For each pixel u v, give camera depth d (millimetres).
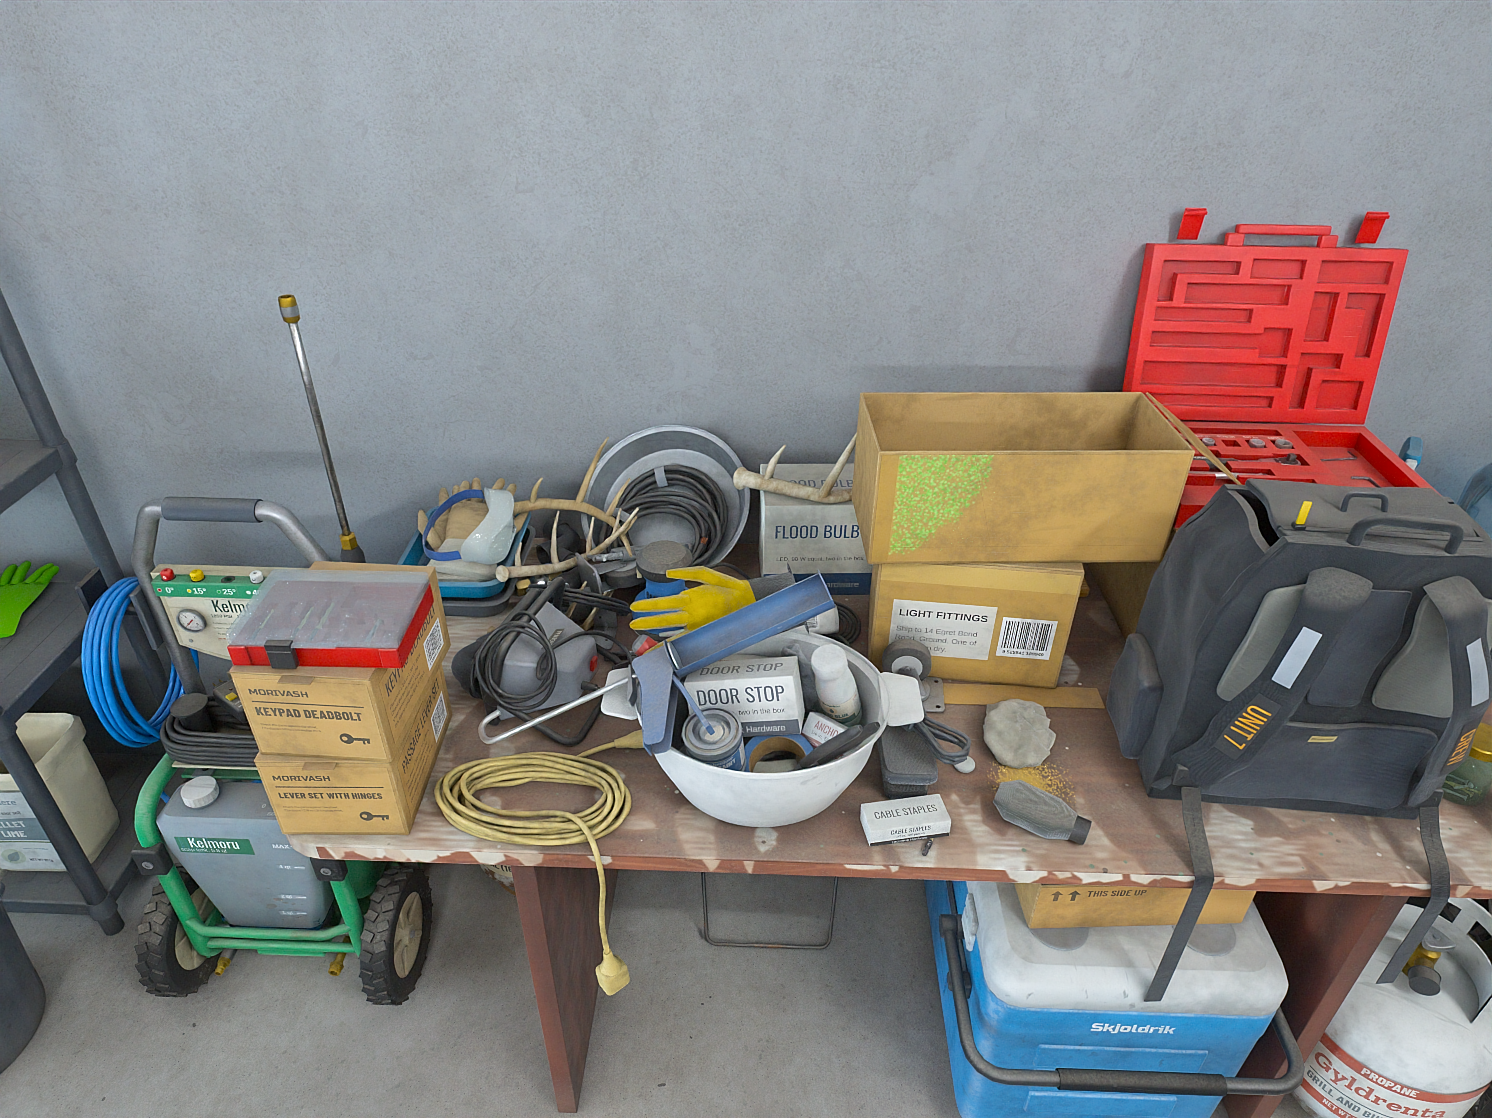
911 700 1280
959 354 1740
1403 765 1260
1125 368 1744
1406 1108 1525
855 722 1335
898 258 1647
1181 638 1258
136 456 1916
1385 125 1506
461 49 1490
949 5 1435
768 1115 1707
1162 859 1266
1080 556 1422
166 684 2128
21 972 1775
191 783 1663
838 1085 1752
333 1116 1698
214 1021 1840
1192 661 1225
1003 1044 1487
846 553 1695
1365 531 1095
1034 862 1260
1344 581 1106
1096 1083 1399
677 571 1338
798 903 2072
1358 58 1456
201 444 1896
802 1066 1780
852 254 1646
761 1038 1823
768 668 1268
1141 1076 1404
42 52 1512
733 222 1623
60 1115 1695
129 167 1605
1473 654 1094
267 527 2001
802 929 2019
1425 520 1078
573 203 1614
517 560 1665
